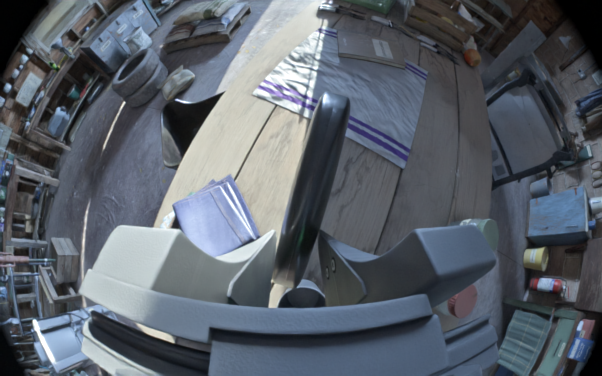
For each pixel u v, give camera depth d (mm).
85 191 1196
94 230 1125
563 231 557
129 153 1244
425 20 410
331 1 505
